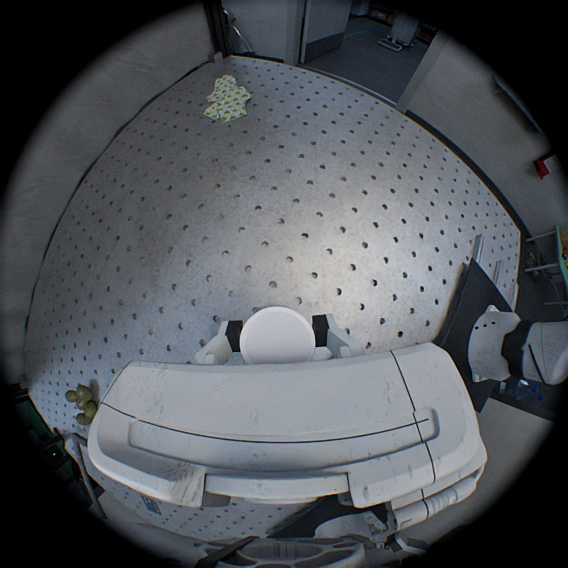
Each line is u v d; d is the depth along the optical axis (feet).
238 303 1.102
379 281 1.141
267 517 0.953
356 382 0.277
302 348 0.426
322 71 4.101
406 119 1.293
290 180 1.175
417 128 1.288
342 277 1.134
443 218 1.204
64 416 0.927
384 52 4.603
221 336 0.420
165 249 1.112
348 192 1.183
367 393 0.258
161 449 0.192
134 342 1.054
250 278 1.116
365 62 4.330
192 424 0.227
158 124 1.201
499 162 3.041
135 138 1.184
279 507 0.972
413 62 4.676
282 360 0.425
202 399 0.264
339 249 1.147
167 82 1.191
